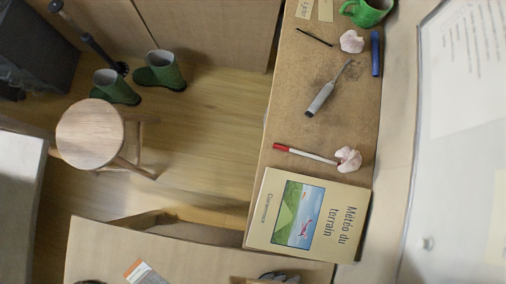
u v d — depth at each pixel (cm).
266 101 163.6
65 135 115.3
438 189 39.2
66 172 157.6
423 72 48.6
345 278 68.0
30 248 132.3
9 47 106.7
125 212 154.7
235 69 166.2
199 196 156.2
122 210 154.9
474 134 33.1
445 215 36.1
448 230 34.6
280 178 63.9
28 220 130.3
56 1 95.9
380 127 67.4
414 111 52.4
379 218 58.7
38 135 131.5
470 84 34.8
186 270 74.6
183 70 166.1
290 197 63.3
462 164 34.7
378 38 69.4
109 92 135.6
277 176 63.9
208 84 164.9
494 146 29.0
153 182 157.1
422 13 51.8
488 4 30.5
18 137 136.4
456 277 30.1
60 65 148.4
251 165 158.6
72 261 74.5
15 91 158.6
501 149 27.7
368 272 57.0
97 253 75.0
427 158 43.8
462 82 36.8
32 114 162.4
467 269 28.7
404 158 53.5
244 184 157.2
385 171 60.7
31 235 133.4
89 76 165.7
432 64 45.6
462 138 35.6
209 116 162.3
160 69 129.9
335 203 63.1
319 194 63.4
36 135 129.9
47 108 162.9
